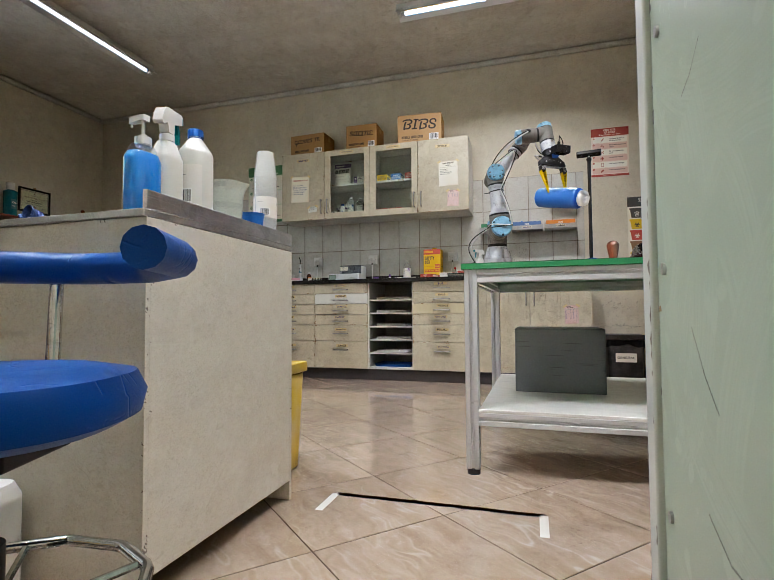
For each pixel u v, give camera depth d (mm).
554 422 1688
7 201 4608
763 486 234
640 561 1142
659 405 420
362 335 4235
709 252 299
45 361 718
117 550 762
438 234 4592
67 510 1016
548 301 3796
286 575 1091
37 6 3566
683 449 360
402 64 4557
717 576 297
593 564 1130
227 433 1230
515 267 1728
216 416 1189
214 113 5388
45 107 5152
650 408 434
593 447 2099
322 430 2437
